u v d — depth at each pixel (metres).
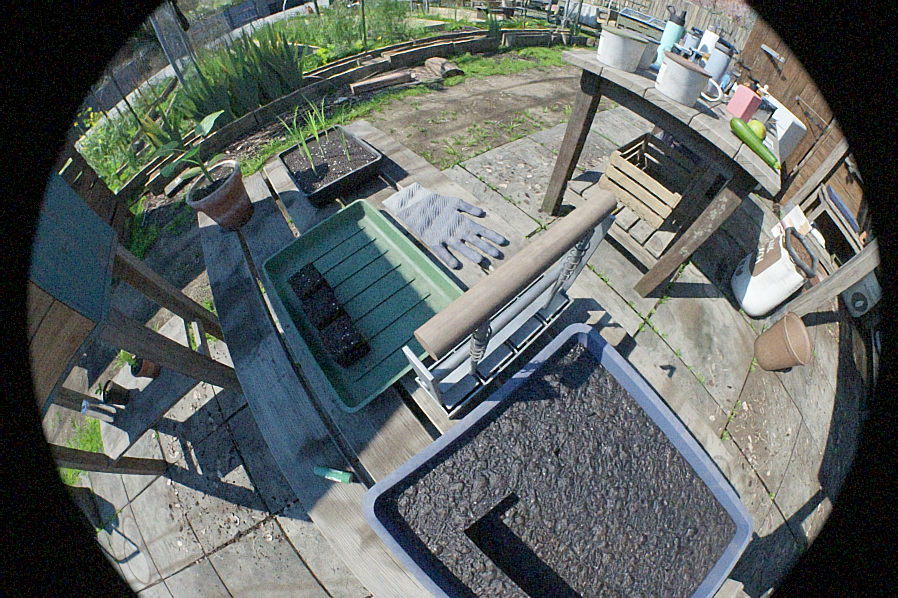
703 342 1.024
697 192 1.147
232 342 0.379
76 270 0.256
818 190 1.118
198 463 0.783
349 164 0.500
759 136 0.436
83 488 0.523
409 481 0.251
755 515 0.636
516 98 1.959
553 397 0.288
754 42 0.832
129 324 0.392
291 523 0.729
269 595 0.579
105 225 0.385
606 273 1.177
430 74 2.235
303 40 3.140
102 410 0.483
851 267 0.479
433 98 1.931
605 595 0.212
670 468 0.245
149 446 0.775
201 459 0.793
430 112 1.816
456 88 2.030
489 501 0.243
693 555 0.189
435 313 0.401
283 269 0.436
